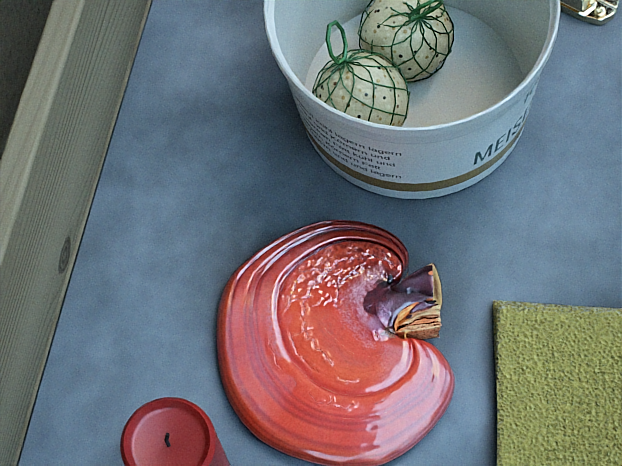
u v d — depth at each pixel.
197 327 0.887
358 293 0.867
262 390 0.852
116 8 0.917
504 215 0.903
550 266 0.888
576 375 0.849
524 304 0.873
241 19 0.973
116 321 0.892
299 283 0.873
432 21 0.903
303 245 0.885
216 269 0.901
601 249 0.890
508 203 0.906
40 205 0.838
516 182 0.911
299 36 0.918
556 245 0.893
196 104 0.949
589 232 0.895
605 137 0.920
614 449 0.830
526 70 0.926
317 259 0.878
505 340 0.859
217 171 0.928
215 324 0.887
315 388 0.847
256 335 0.864
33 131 0.822
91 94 0.897
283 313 0.866
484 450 0.845
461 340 0.873
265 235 0.908
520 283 0.884
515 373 0.850
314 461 0.840
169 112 0.948
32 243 0.835
